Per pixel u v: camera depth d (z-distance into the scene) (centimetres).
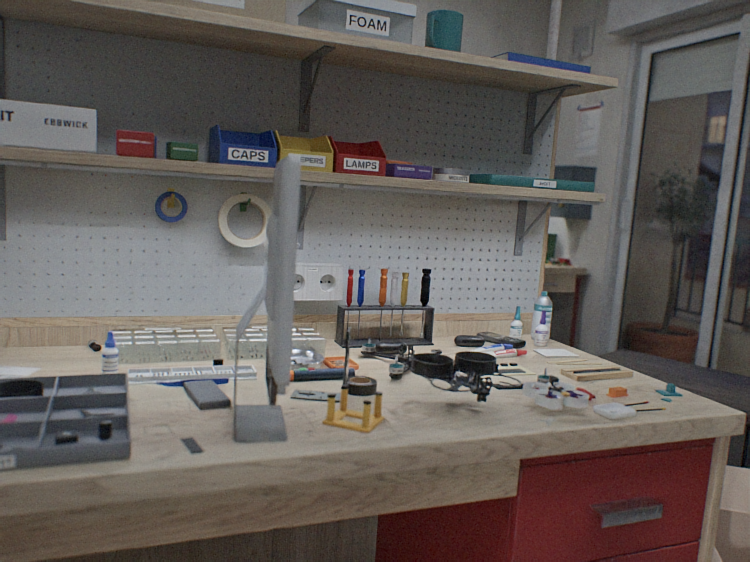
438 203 152.9
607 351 362.3
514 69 132.5
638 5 319.3
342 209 144.2
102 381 102.9
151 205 129.2
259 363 123.4
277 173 87.2
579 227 378.1
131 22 112.6
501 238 160.8
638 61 340.8
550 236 388.5
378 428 93.2
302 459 82.1
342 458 84.2
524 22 389.5
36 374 107.7
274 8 114.6
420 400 107.3
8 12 111.3
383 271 143.3
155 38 124.1
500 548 104.3
